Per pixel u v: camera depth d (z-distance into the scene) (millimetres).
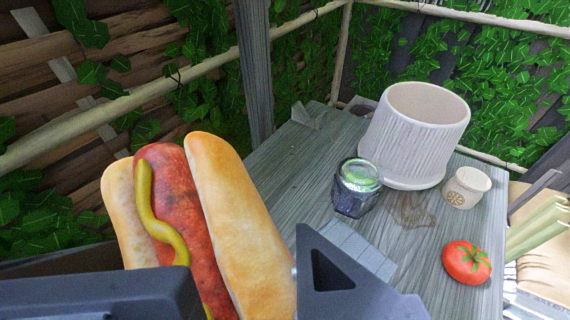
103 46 396
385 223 408
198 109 616
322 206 429
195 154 90
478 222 412
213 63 586
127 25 434
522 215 897
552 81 873
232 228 87
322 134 567
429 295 332
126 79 479
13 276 65
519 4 809
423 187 429
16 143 361
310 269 75
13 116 342
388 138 401
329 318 60
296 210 422
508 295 819
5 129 340
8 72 336
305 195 445
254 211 98
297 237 91
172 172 91
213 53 584
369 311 61
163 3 483
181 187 91
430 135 361
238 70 678
